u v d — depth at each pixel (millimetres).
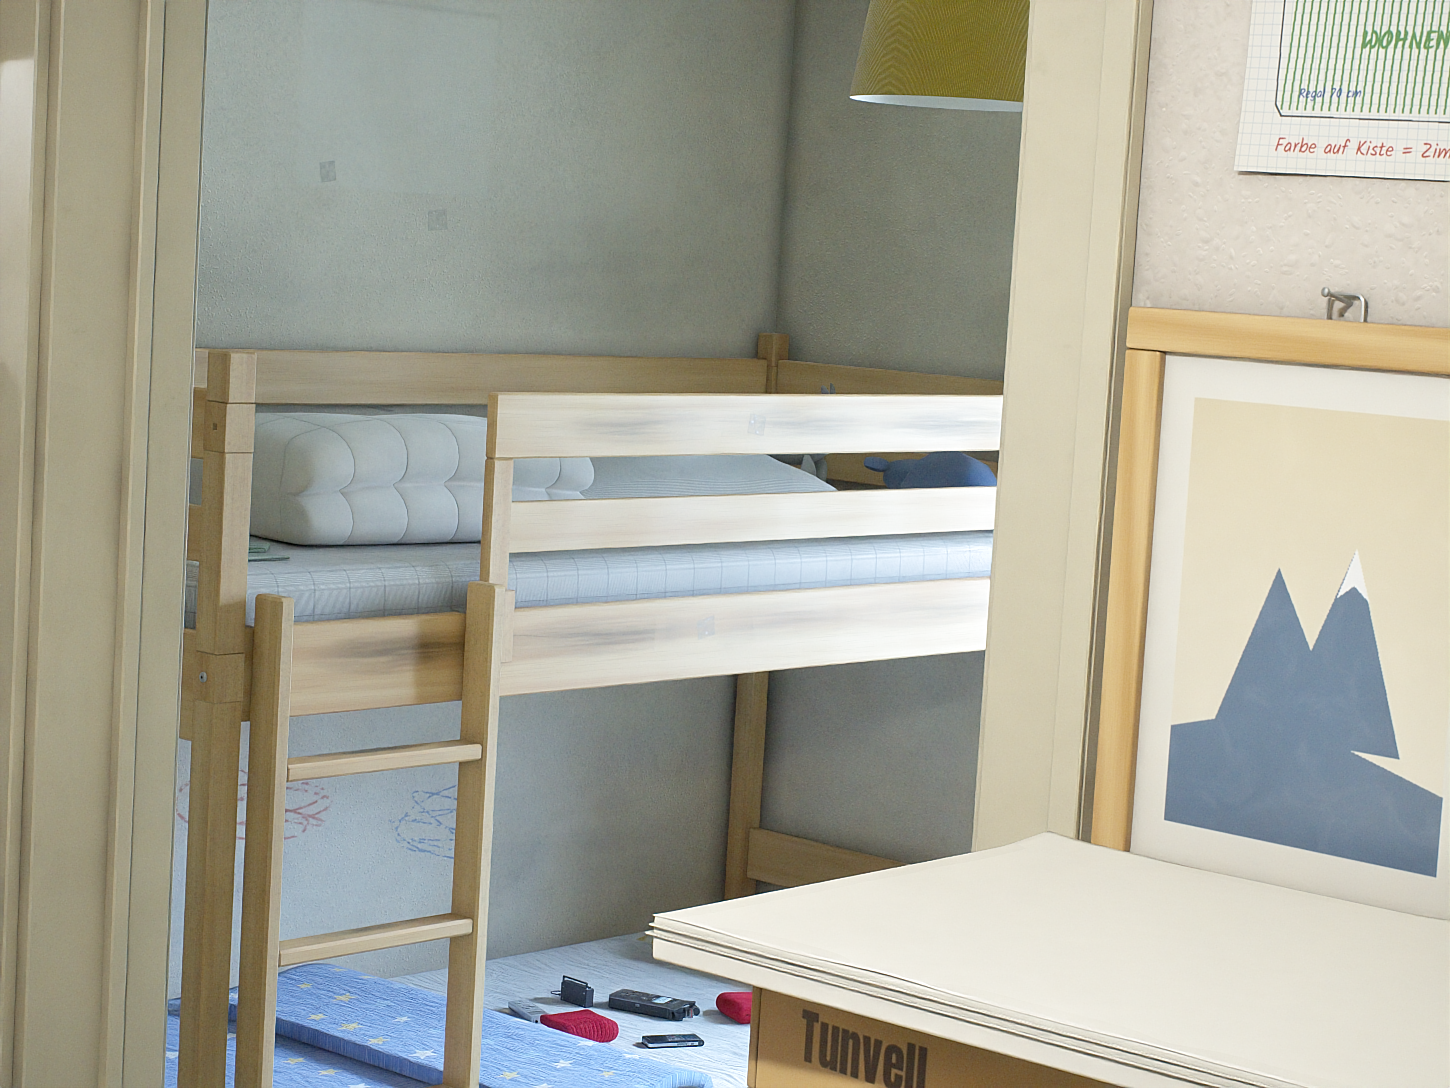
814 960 1101
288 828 5071
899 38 3323
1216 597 1371
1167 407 1386
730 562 4446
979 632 4842
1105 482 1411
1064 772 1427
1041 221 1431
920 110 5569
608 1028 4823
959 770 5559
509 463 4035
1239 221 1368
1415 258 1307
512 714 5430
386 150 5061
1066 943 1144
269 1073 3768
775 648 4476
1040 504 1437
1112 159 1396
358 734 5163
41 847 2063
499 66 5228
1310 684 1338
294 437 4113
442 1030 4645
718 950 1131
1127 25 1388
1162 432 1388
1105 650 1408
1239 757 1366
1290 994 1084
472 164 5208
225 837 3730
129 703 2089
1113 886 1255
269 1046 3763
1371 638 1316
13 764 2052
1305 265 1345
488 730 3982
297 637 3793
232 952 5012
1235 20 1366
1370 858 1321
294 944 3804
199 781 3719
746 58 5690
